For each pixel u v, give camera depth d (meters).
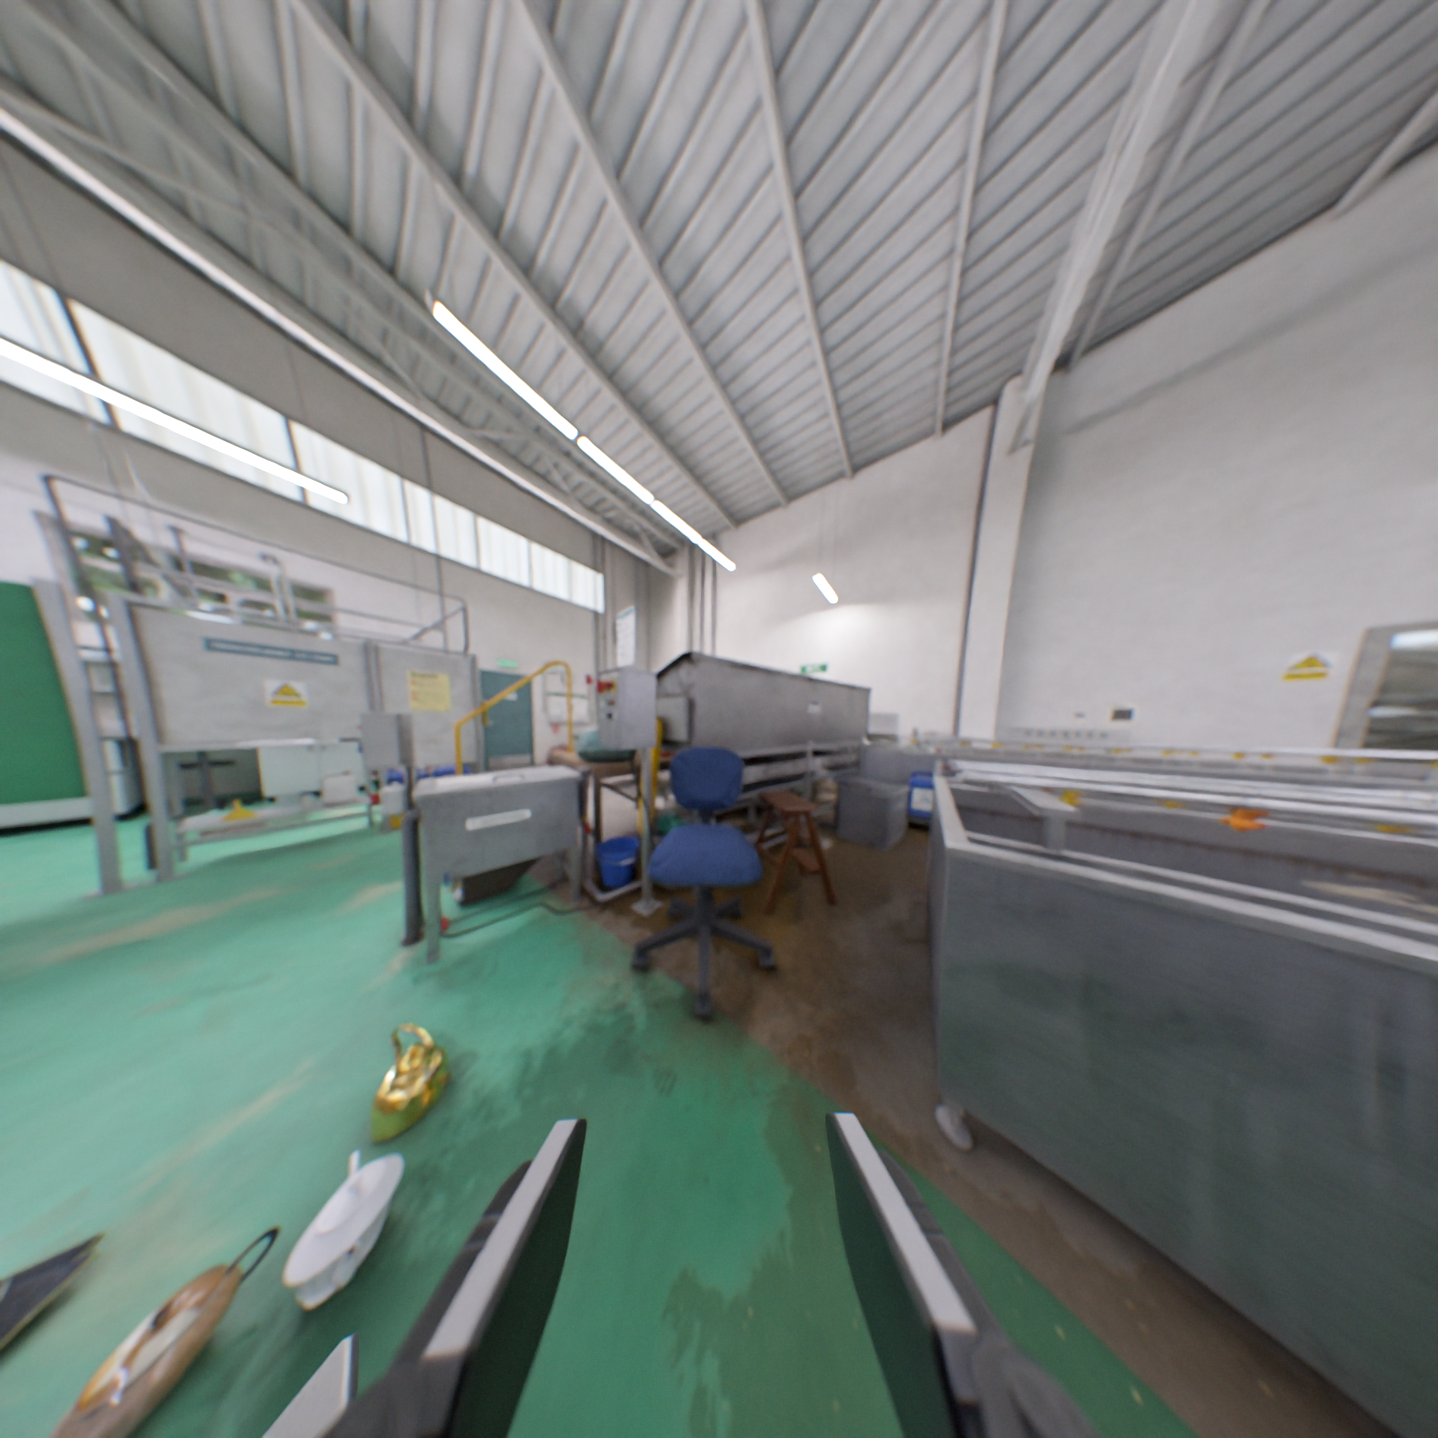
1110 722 4.187
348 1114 0.920
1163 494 3.936
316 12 2.648
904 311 3.749
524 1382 0.061
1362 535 3.430
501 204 3.180
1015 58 2.687
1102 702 4.213
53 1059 1.174
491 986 1.270
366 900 1.865
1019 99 2.820
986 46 2.660
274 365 4.244
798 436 5.083
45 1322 0.734
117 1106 1.020
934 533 5.120
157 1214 0.819
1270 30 2.837
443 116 2.888
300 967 1.412
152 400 3.736
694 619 8.233
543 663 6.853
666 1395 0.587
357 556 4.676
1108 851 1.346
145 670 2.129
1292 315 3.624
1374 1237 0.589
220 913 1.818
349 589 4.625
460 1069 0.995
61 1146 0.961
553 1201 0.065
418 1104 0.884
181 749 2.212
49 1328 0.728
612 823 3.178
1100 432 4.176
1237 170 3.295
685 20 2.524
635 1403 0.583
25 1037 1.260
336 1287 0.666
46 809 3.154
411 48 2.716
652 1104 0.900
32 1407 0.670
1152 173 3.206
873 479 5.593
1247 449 3.694
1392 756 2.259
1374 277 3.469
